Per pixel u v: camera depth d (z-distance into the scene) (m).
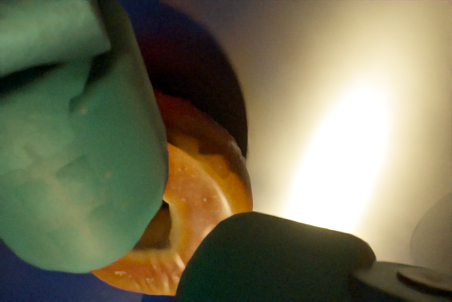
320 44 0.130
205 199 0.133
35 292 0.221
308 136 0.153
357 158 0.159
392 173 0.163
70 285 0.216
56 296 0.223
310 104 0.144
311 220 0.181
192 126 0.124
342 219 0.180
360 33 0.128
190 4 0.123
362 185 0.167
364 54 0.132
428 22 0.125
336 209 0.176
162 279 0.161
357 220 0.180
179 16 0.126
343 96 0.142
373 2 0.122
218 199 0.133
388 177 0.164
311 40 0.129
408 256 0.194
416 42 0.129
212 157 0.126
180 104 0.127
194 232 0.143
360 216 0.179
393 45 0.130
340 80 0.138
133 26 0.128
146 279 0.162
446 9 0.122
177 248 0.150
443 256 0.194
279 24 0.126
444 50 0.130
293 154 0.158
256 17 0.125
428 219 0.178
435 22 0.125
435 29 0.126
